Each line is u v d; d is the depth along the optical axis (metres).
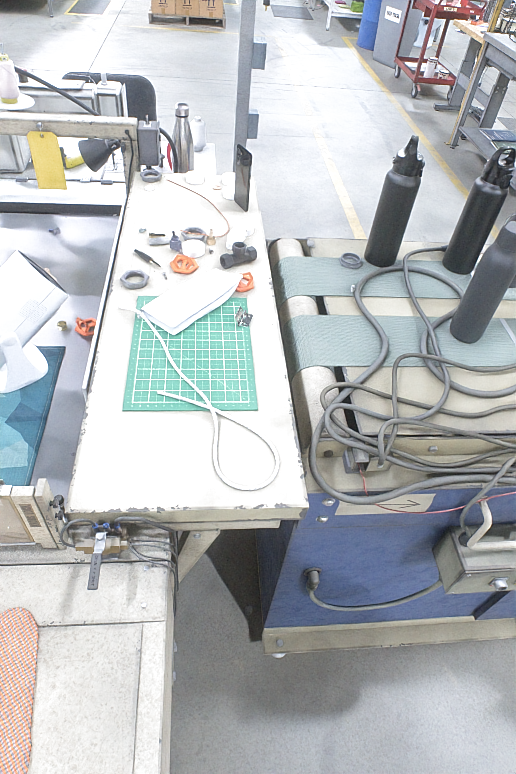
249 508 0.707
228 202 1.310
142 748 0.554
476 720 1.390
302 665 1.455
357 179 3.726
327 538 1.018
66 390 1.043
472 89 3.976
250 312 1.006
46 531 0.658
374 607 1.205
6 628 0.620
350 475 0.878
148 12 6.423
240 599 1.571
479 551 0.983
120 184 1.635
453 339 1.063
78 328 1.165
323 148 4.077
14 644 0.608
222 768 1.272
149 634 0.636
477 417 0.919
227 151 3.881
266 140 4.094
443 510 0.934
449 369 1.002
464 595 1.346
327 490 0.838
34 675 0.588
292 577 1.156
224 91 4.855
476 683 1.456
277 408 0.839
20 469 0.905
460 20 4.499
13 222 1.466
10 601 0.647
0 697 0.569
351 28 7.288
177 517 0.710
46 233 1.439
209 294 0.988
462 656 1.505
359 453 0.849
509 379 0.996
